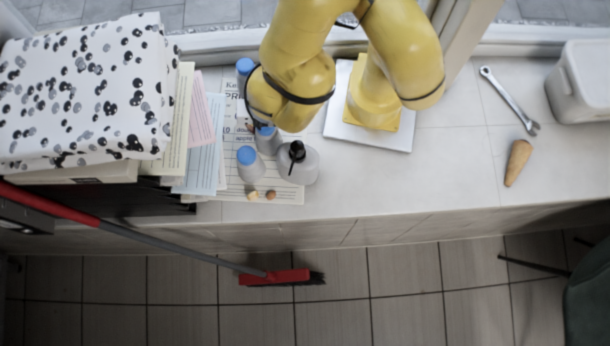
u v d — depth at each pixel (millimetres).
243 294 1655
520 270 1628
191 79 734
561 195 895
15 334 1626
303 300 1640
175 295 1663
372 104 879
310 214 909
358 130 946
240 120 798
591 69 822
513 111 960
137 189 690
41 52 612
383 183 922
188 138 749
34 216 841
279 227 1154
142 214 892
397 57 500
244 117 784
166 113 604
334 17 518
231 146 961
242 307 1641
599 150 922
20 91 596
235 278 1675
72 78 598
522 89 976
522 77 985
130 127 560
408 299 1622
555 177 908
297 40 544
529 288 1604
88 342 1613
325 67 587
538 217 1299
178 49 660
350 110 942
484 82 984
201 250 1621
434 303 1612
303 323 1614
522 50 977
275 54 583
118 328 1629
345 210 909
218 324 1626
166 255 1711
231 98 995
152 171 681
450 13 760
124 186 671
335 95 973
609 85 809
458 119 959
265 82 668
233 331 1615
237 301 1648
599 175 903
